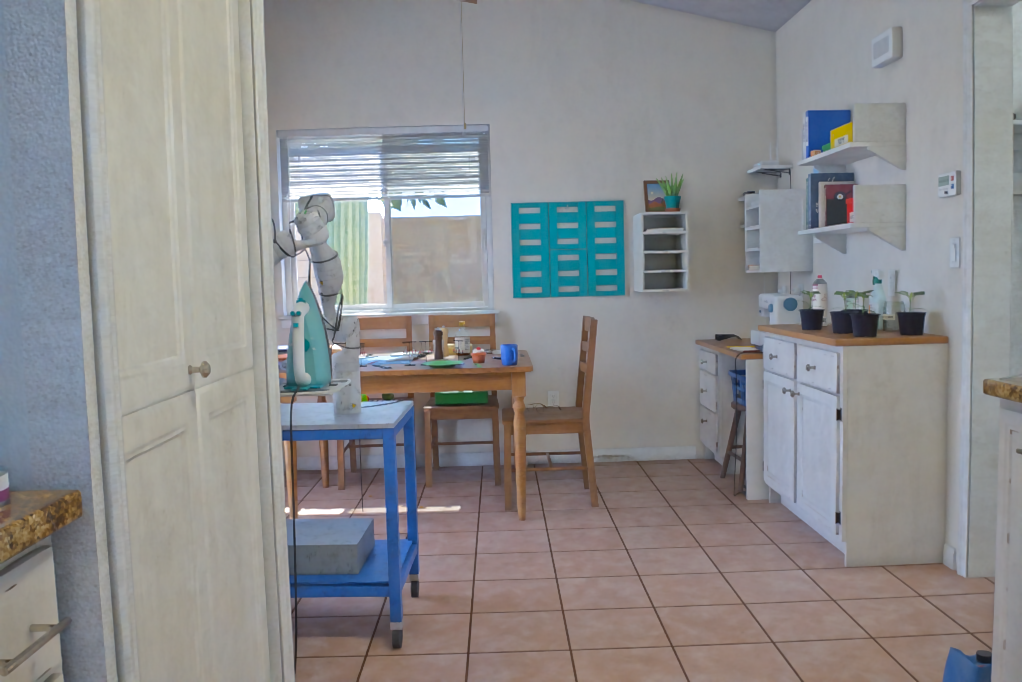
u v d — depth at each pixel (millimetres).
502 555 3586
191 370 1536
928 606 2896
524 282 5216
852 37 4037
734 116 5179
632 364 5284
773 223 4637
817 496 3527
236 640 1783
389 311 5321
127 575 1179
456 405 4798
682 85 5162
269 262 1984
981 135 3023
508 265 5231
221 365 1721
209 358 1650
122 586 1156
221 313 1755
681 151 5191
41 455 1107
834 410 3305
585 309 5256
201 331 1610
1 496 1010
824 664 2499
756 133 5188
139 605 1312
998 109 3017
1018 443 1840
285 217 5271
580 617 2910
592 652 2635
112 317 1166
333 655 2659
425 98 5151
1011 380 1869
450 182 5224
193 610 1539
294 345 2221
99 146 1120
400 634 2694
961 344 3159
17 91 1072
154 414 1377
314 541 2794
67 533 1115
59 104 1074
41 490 1089
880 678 2397
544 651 2653
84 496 1111
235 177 1860
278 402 2012
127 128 1318
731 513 4107
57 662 1061
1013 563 1865
